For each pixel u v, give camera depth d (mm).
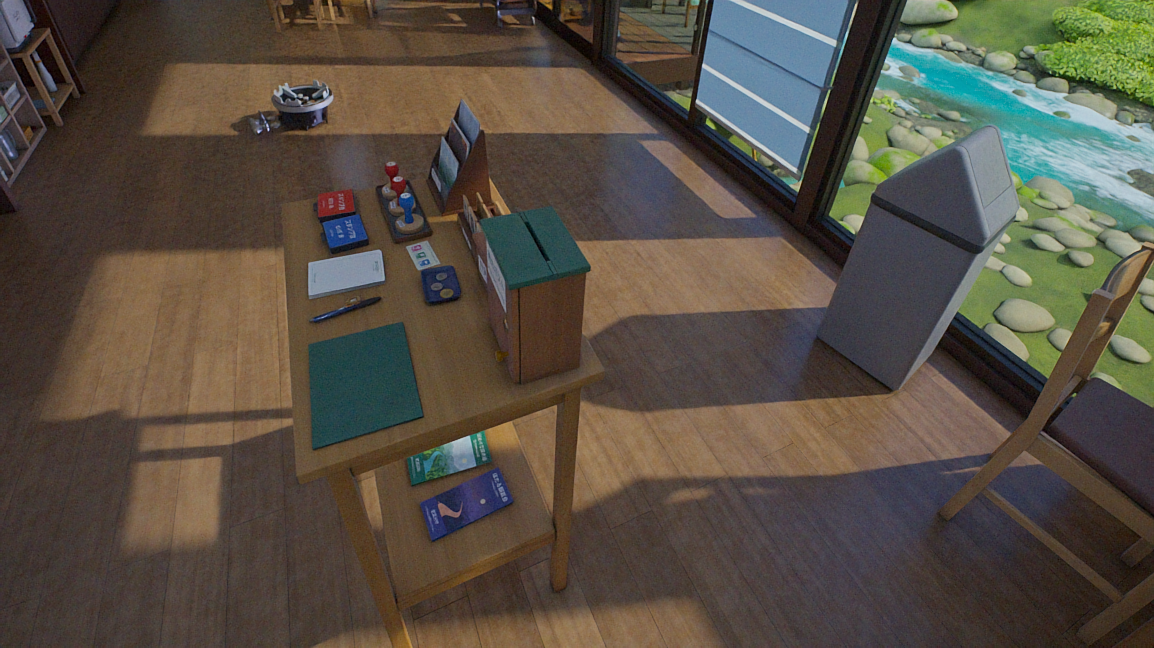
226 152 3142
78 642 1304
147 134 3251
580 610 1431
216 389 1887
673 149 3505
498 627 1389
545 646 1363
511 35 5123
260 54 4377
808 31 2555
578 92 4140
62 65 3449
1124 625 1478
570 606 1437
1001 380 2070
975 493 1581
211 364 1969
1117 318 1468
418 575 1173
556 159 3305
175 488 1610
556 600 1446
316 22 5098
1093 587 1554
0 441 1687
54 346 1987
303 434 817
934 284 1803
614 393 1985
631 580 1496
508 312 837
